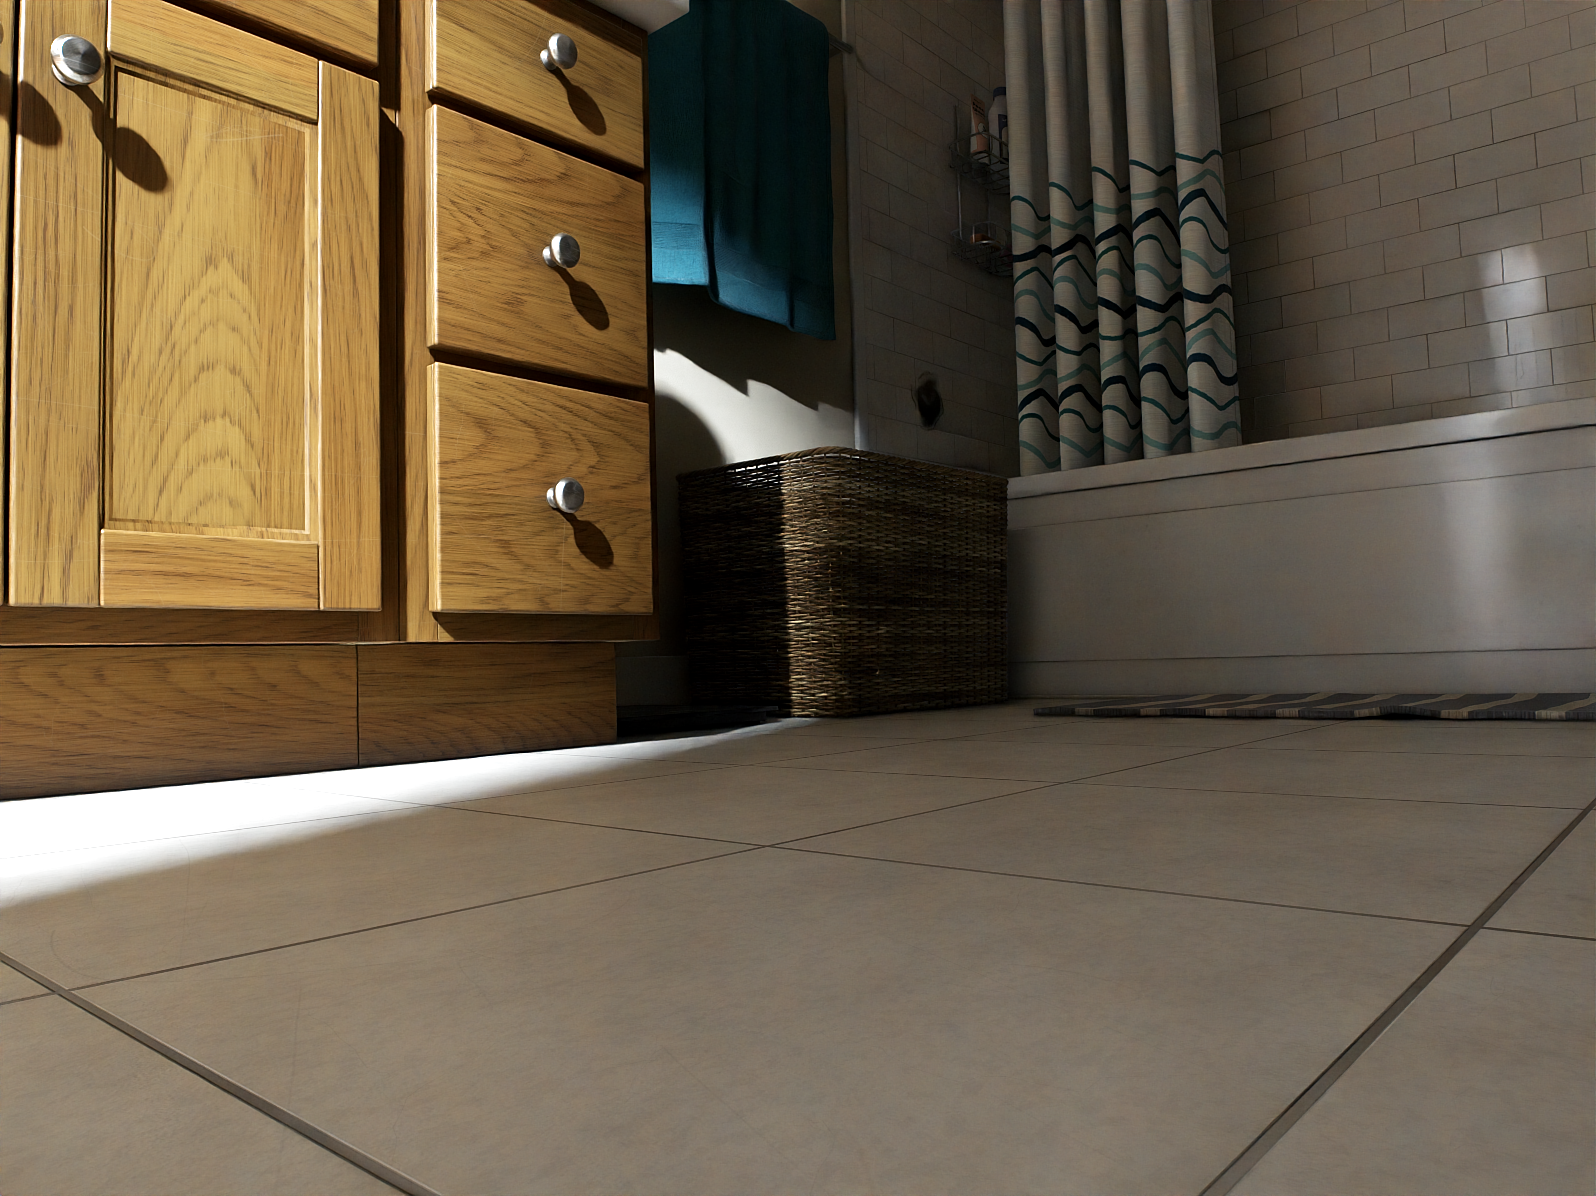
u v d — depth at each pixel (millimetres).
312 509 929
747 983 314
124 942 378
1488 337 2328
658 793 777
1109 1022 272
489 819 667
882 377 2412
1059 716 1552
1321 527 1830
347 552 946
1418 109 2419
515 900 434
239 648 969
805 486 1692
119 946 372
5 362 765
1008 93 2348
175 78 861
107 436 815
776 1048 261
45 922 411
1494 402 2319
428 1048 266
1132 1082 233
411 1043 270
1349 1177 187
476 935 379
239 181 898
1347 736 1076
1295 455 1855
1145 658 2025
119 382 825
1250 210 2657
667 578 1927
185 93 869
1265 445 1887
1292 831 540
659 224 1850
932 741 1173
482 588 1044
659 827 617
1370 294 2481
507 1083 243
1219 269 2133
